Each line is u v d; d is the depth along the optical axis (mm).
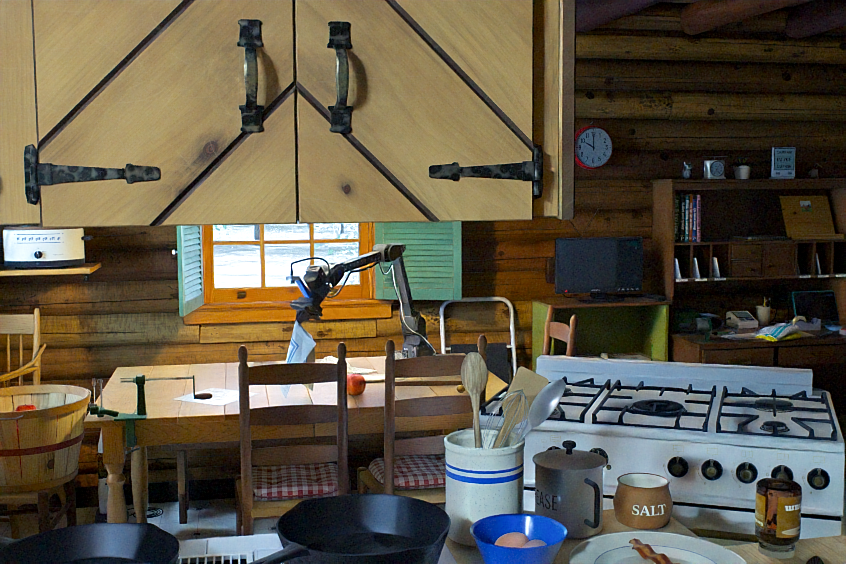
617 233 4900
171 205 1136
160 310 4508
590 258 4661
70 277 4407
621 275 4700
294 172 1157
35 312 4159
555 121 1238
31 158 1099
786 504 1642
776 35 4991
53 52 1092
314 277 3351
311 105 1154
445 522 1434
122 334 4466
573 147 1235
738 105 4957
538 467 1630
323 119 1158
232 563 1511
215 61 1127
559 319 4861
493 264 4786
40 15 1085
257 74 1109
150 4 1107
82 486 4501
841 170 5111
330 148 1163
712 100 4931
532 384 1634
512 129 1208
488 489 1555
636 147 4888
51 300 4391
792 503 1643
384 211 1183
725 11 4437
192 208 1138
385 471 3216
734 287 5053
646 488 1628
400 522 1521
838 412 5249
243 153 1144
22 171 1119
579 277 4659
